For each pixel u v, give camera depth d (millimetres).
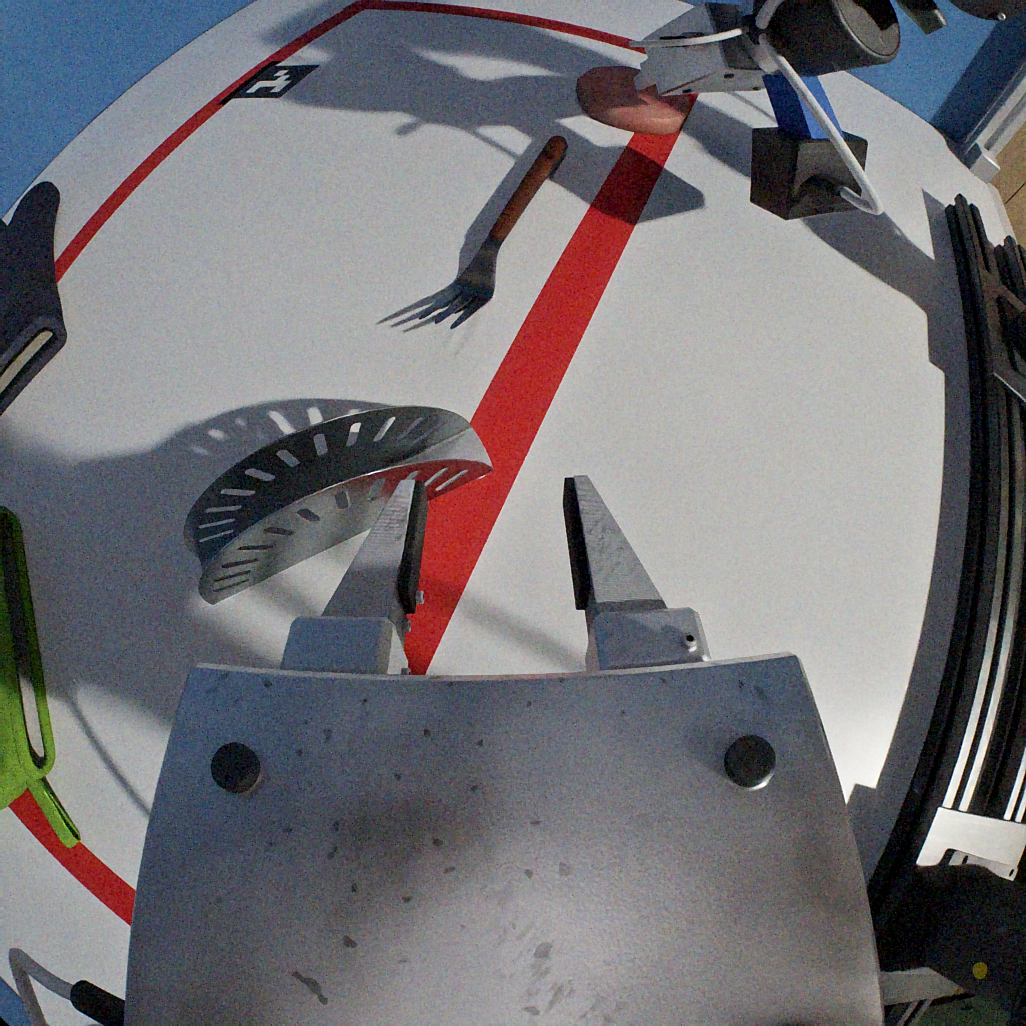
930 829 162
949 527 243
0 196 280
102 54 285
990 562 211
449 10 380
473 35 359
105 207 290
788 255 289
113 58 303
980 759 176
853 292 285
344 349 254
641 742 51
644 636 75
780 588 229
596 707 54
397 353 254
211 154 303
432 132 306
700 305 271
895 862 178
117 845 176
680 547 233
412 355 254
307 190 287
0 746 157
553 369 254
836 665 220
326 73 336
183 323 257
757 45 161
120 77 333
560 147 287
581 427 247
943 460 254
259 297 262
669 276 275
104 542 220
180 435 238
